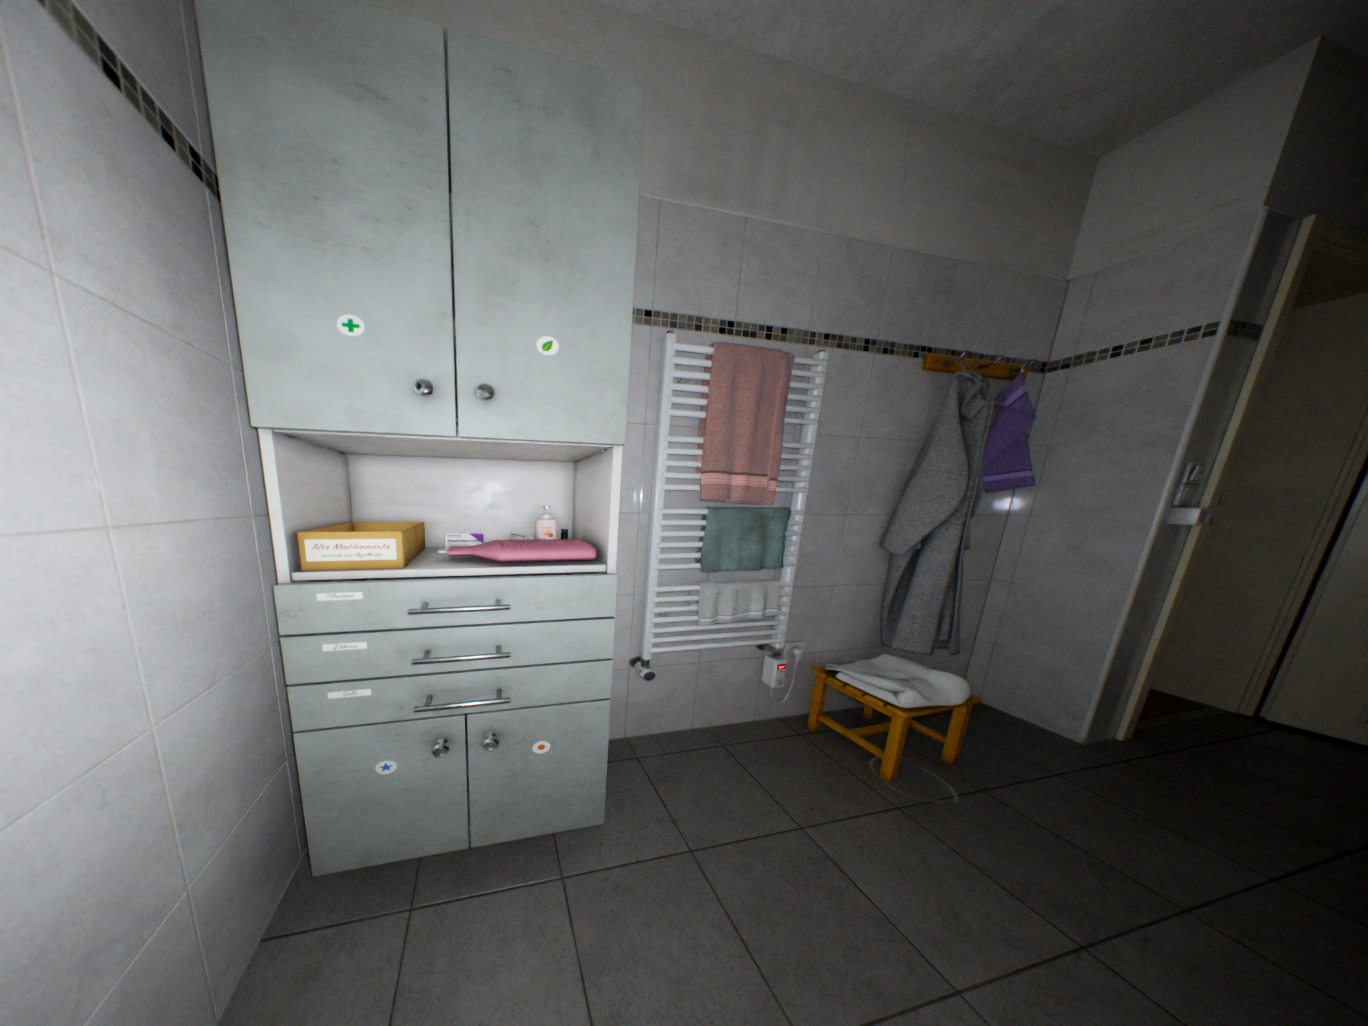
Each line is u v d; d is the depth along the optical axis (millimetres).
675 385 924
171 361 484
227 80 458
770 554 1077
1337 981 610
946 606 1175
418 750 688
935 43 880
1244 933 677
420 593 632
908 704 993
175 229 493
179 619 490
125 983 411
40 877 335
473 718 699
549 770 758
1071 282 1216
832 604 1282
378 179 509
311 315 523
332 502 774
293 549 616
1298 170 923
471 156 526
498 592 661
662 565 1020
